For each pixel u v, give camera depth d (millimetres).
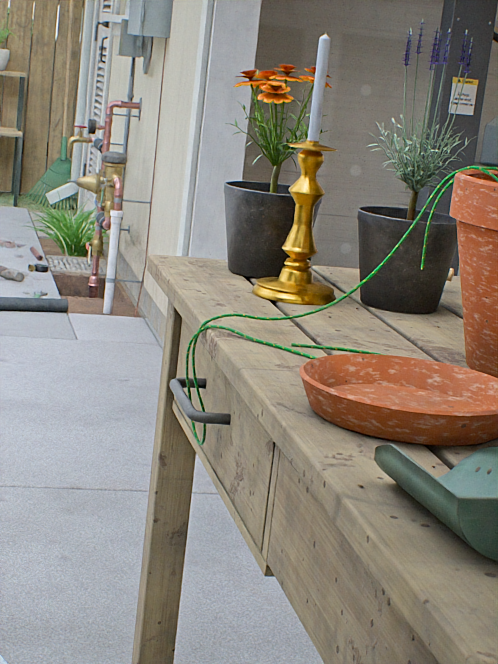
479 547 735
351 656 901
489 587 708
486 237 1130
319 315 1364
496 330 1150
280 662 2544
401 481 811
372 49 5175
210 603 2772
